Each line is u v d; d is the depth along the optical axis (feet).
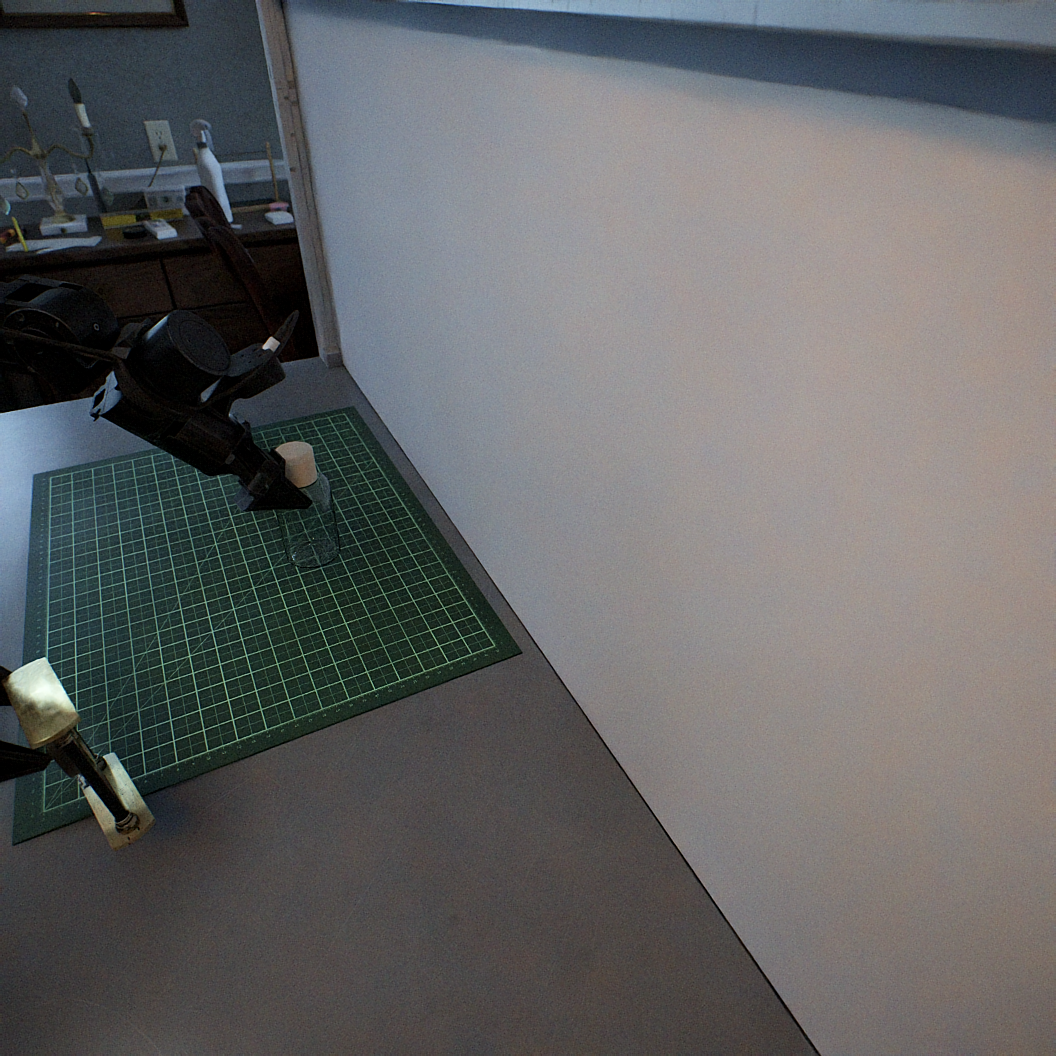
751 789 1.489
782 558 1.213
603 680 2.029
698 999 1.605
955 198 0.797
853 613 1.100
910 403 0.915
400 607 2.590
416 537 2.917
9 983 1.619
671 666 1.655
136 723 2.177
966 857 1.029
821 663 1.195
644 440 1.503
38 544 2.861
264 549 2.848
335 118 2.985
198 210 5.331
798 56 0.928
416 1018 1.571
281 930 1.714
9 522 2.990
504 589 2.621
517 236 1.779
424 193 2.282
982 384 0.825
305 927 1.720
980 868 1.011
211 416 2.163
